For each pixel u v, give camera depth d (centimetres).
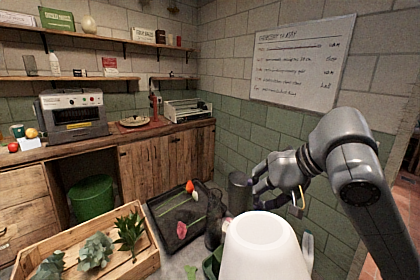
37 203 140.0
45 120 138.5
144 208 87.5
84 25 165.8
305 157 34.0
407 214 235.2
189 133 227.1
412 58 97.3
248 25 186.3
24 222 137.4
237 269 26.8
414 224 219.6
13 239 135.7
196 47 272.5
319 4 130.3
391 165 109.5
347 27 117.5
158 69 240.4
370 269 165.6
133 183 191.1
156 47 231.9
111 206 196.9
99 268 60.1
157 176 209.6
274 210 191.5
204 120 239.8
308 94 144.0
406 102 101.4
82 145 151.4
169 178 223.1
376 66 109.8
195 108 228.0
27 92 162.9
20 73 157.4
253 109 196.5
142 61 224.1
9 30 147.7
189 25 256.1
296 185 36.0
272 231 29.6
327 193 143.9
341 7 119.9
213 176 284.9
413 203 256.7
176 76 261.0
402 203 255.6
